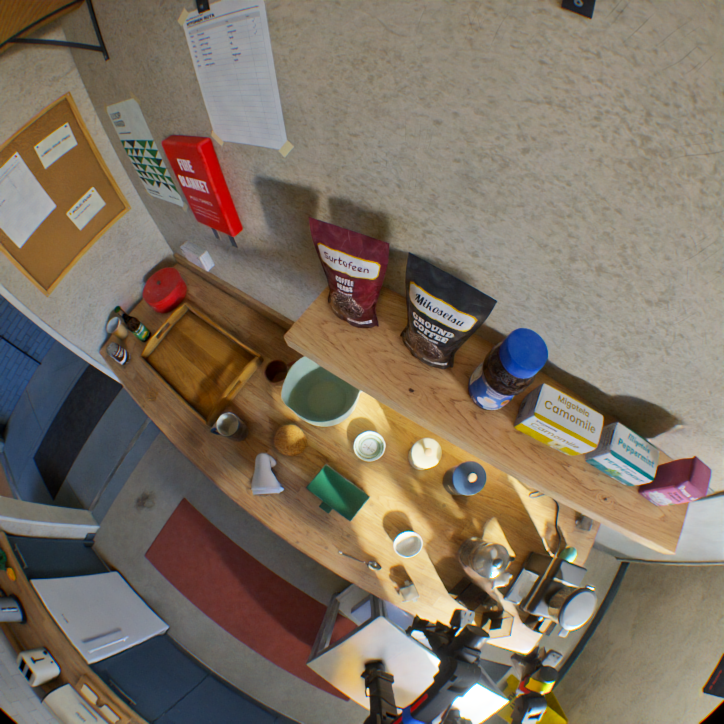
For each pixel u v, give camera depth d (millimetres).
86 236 872
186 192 676
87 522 1415
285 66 302
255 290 1087
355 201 478
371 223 502
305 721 921
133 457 1779
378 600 868
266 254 811
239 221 728
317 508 880
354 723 921
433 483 906
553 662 387
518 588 701
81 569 1078
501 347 400
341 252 446
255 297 1148
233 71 334
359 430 991
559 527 799
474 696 524
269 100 367
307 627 1311
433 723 473
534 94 198
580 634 1096
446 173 345
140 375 1090
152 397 1047
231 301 1233
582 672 797
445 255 467
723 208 130
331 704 1014
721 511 367
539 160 257
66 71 382
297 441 960
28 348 1949
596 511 406
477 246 414
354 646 667
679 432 370
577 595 451
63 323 941
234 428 991
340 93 313
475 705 500
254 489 772
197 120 475
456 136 293
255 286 1054
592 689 603
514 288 432
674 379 319
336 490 839
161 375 1079
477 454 493
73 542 1231
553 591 549
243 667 1135
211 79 362
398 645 665
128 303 1247
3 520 707
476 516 848
